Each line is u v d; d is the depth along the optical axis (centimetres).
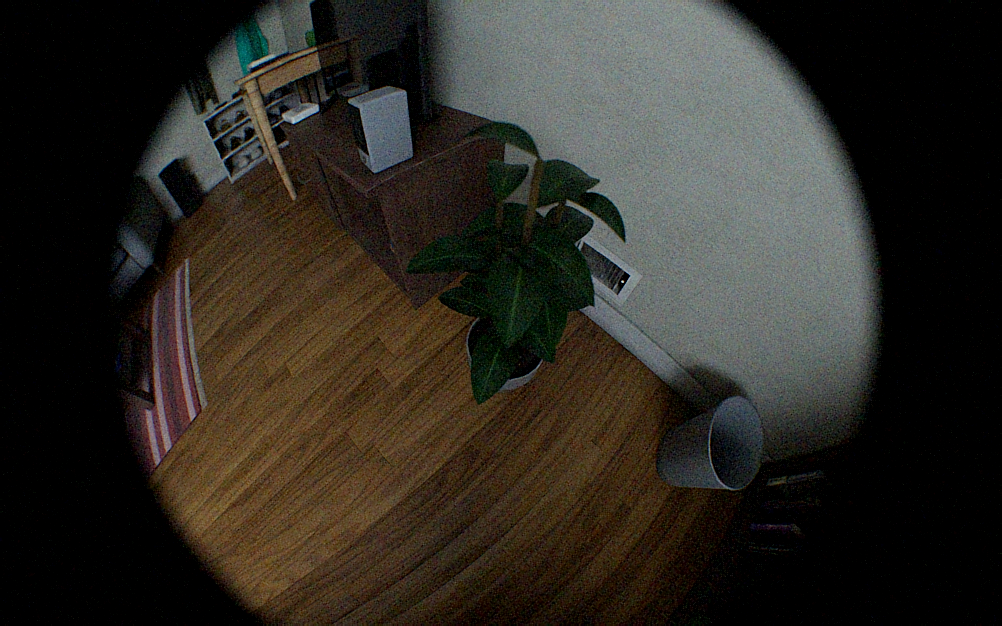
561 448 70.9
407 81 47.1
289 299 89.1
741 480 42.9
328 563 47.3
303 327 84.0
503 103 59.9
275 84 68.1
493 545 56.5
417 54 39.4
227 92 98.0
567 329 89.2
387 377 78.2
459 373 80.4
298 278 94.0
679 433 61.9
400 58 42.6
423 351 83.0
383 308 89.5
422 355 82.4
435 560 53.0
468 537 57.4
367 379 77.4
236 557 38.7
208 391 66.4
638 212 56.2
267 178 134.9
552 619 43.5
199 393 65.1
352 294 91.5
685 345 67.6
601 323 88.3
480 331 69.9
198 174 120.1
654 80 32.8
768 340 44.4
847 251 20.3
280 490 56.1
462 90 64.4
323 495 58.3
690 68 26.3
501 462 68.5
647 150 44.6
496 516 60.9
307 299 89.6
